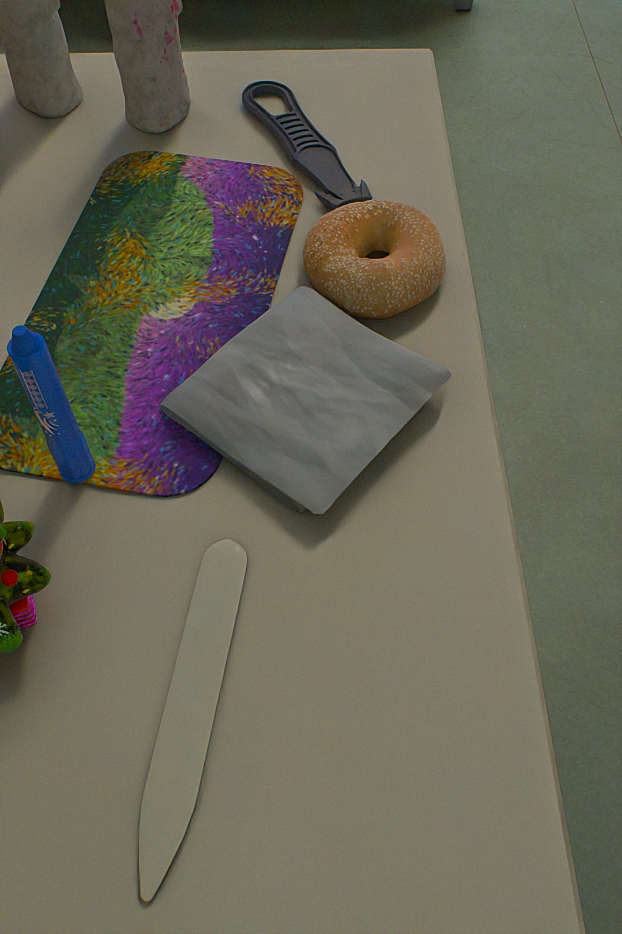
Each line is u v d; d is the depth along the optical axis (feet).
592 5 6.816
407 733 1.220
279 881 1.115
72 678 1.263
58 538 1.390
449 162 1.916
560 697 3.758
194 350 1.600
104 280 1.699
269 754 1.204
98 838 1.143
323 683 1.260
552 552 4.148
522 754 1.204
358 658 1.281
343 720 1.230
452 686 1.258
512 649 1.289
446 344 1.619
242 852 1.134
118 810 1.163
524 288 5.113
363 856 1.132
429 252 1.632
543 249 5.296
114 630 1.304
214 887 1.111
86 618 1.315
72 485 1.446
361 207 1.705
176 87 1.914
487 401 1.545
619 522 4.240
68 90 1.971
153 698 1.247
